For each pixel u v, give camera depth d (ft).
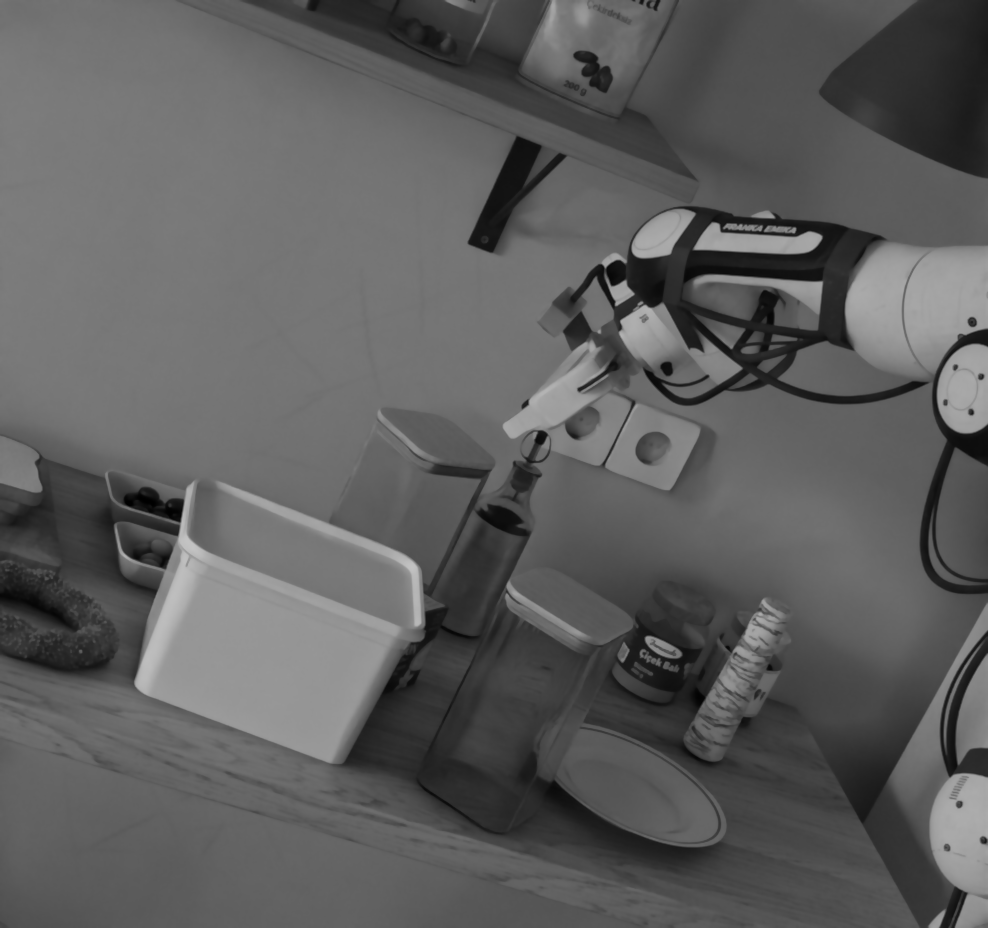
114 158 7.925
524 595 7.077
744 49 8.120
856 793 9.384
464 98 7.276
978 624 8.898
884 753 9.331
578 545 8.762
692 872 7.568
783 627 8.210
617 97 7.724
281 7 7.195
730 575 8.911
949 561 9.037
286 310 8.228
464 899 9.289
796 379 8.637
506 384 8.466
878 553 8.975
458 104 7.280
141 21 7.761
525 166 8.140
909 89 6.901
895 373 6.809
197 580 6.952
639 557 8.821
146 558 7.759
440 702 7.892
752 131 8.240
